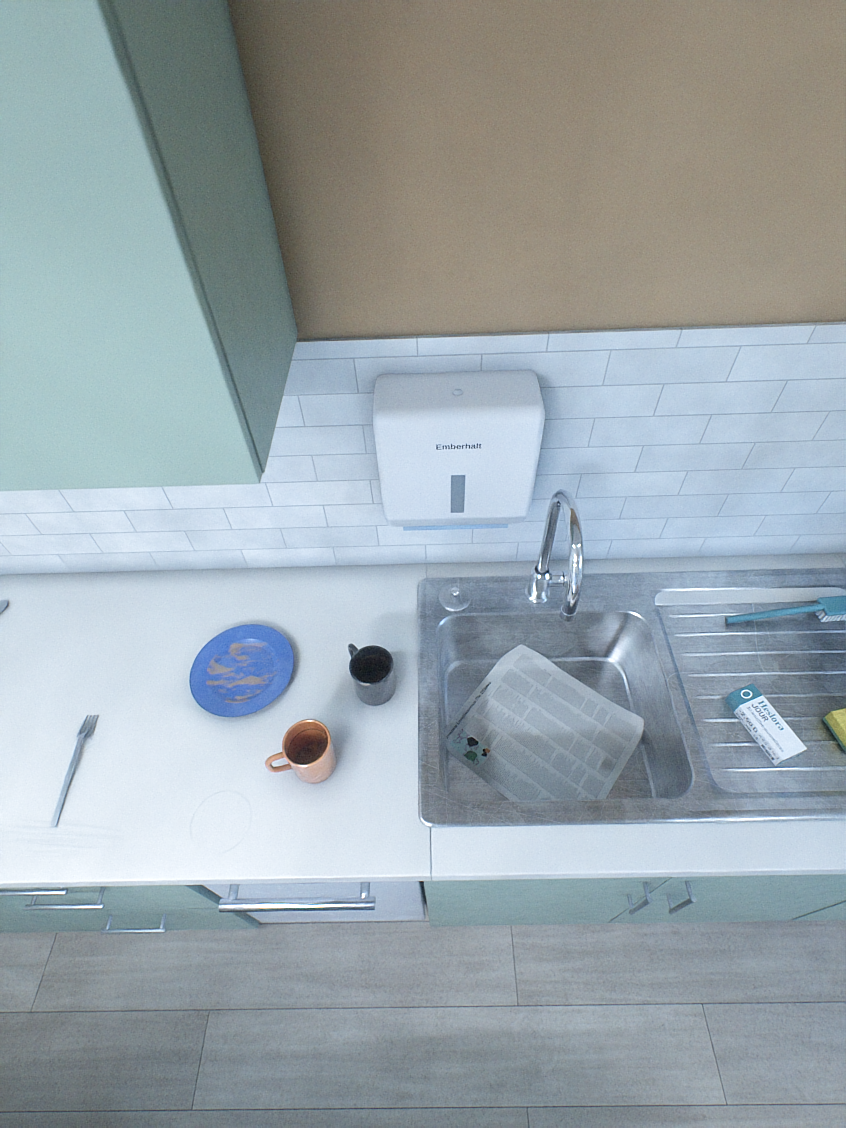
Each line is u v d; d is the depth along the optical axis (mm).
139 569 1321
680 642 1167
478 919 1492
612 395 972
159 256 480
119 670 1163
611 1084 1421
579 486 1132
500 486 977
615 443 1051
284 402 978
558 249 800
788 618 1195
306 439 1039
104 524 1205
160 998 1557
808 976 1542
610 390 965
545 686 1295
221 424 612
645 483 1128
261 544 1258
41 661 1182
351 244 793
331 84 660
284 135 697
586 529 1228
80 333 532
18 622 1245
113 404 591
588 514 1193
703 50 640
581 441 1047
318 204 755
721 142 706
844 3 611
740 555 1298
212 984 1572
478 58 644
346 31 626
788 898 1301
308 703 1105
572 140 703
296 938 1633
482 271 823
